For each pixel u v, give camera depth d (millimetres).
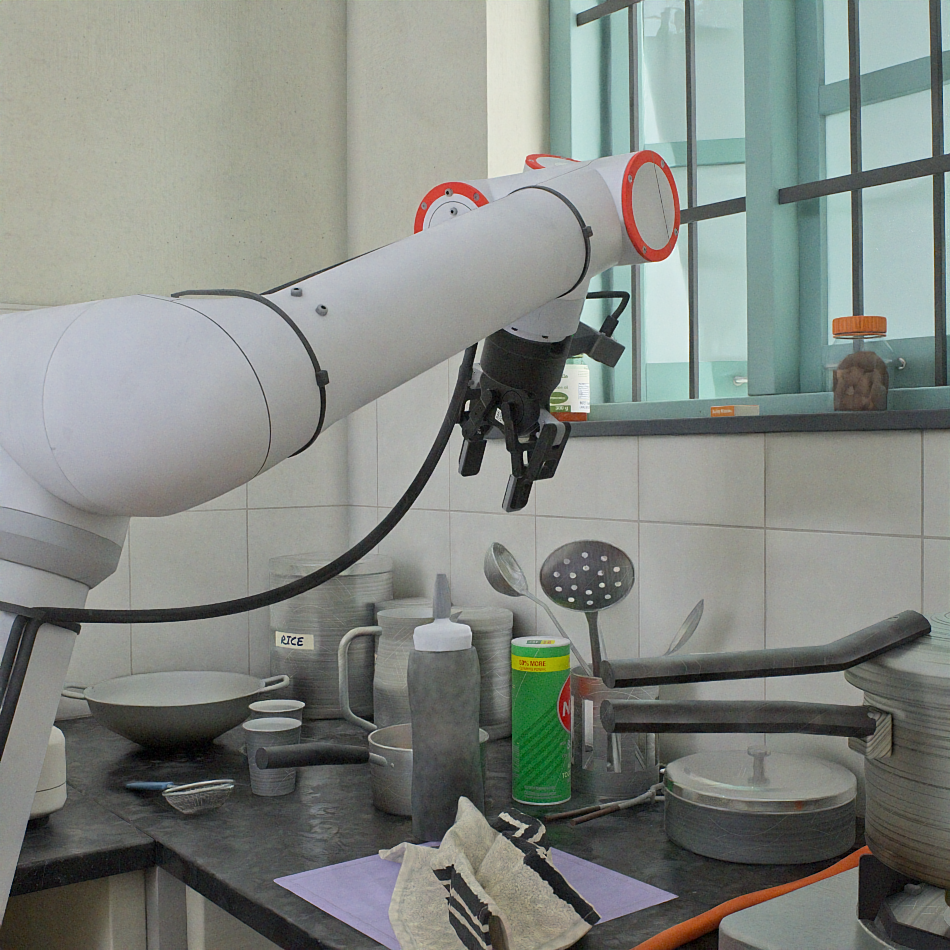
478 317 713
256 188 1970
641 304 1816
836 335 1317
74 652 1784
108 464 584
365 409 2026
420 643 1217
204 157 1913
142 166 1850
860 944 732
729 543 1409
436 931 965
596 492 1586
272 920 1025
